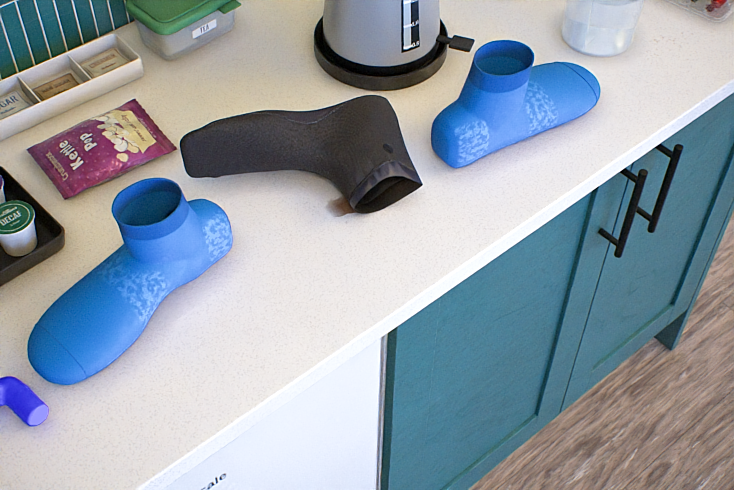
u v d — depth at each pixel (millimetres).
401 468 1483
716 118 1509
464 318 1328
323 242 1137
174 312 1071
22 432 975
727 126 1562
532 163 1222
